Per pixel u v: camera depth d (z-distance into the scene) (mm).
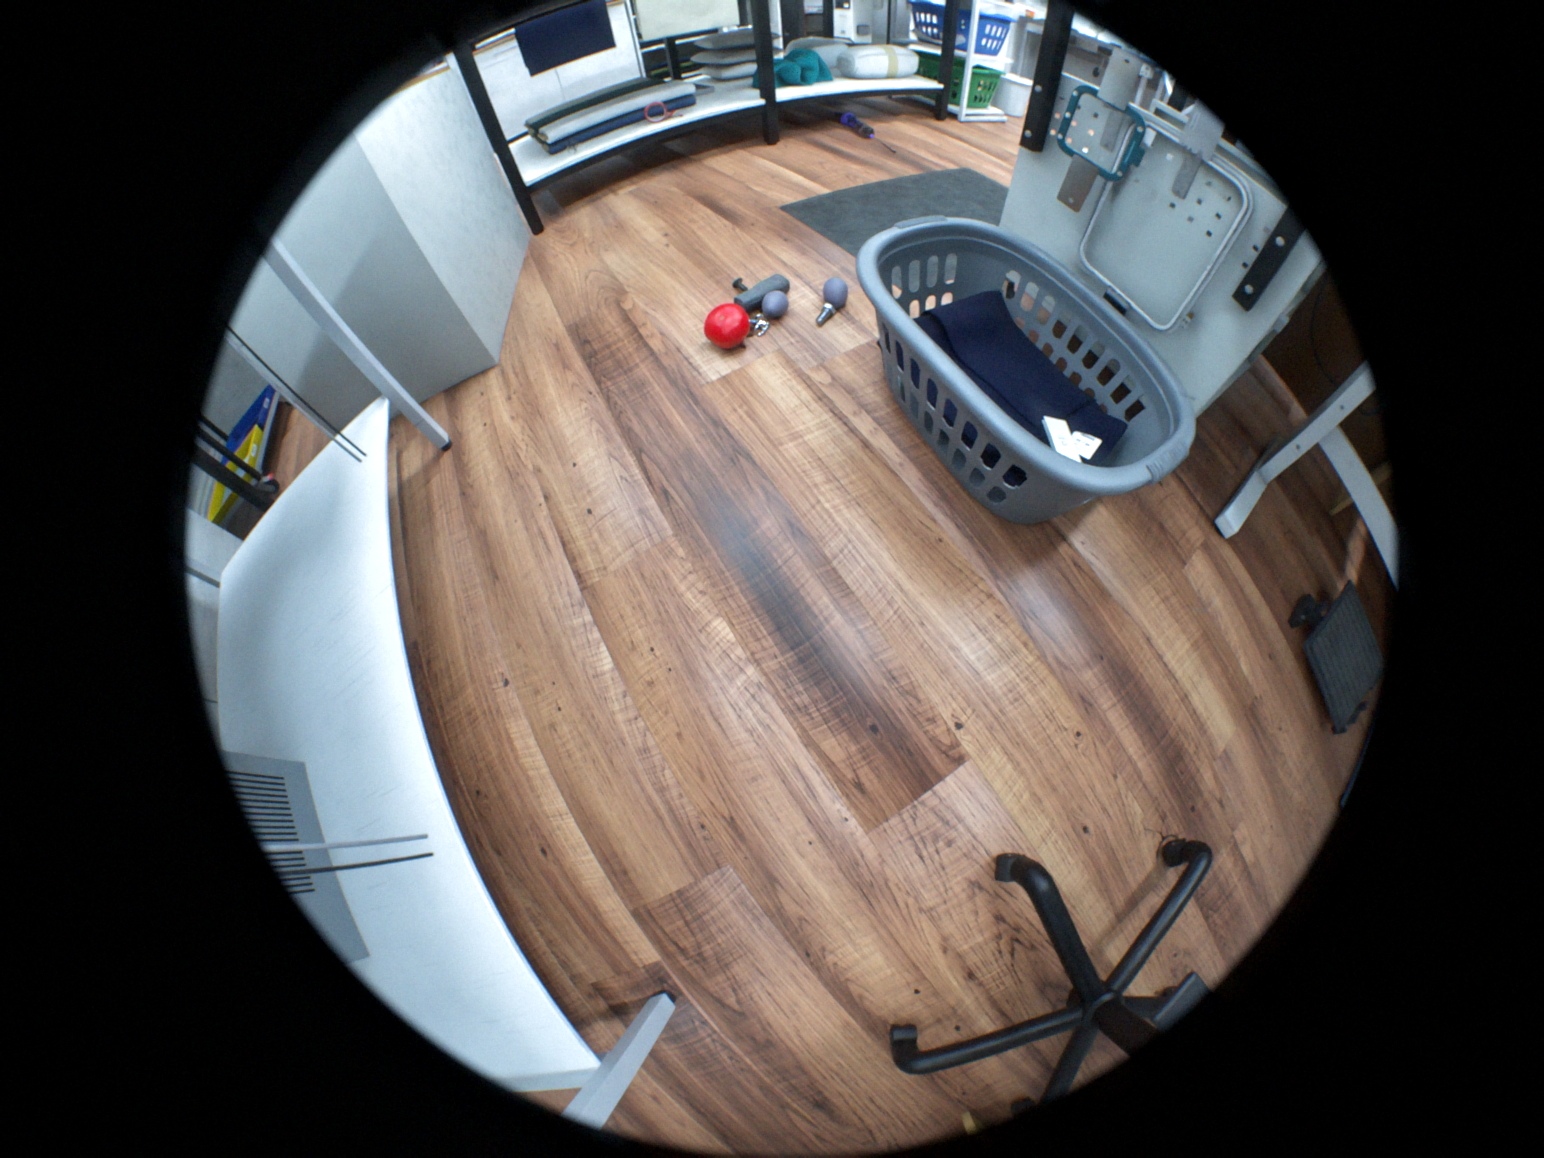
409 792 405
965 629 688
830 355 912
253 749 403
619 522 788
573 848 579
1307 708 544
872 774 615
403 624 732
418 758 423
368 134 353
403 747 427
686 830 593
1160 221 457
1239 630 637
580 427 878
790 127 1555
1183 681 618
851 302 979
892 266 734
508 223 1074
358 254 535
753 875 564
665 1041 439
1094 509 753
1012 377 730
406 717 443
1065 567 715
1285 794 486
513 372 970
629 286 1061
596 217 1271
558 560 767
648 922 534
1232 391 874
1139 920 462
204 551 569
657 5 693
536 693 677
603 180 1429
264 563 556
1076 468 487
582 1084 254
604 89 1331
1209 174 321
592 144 1155
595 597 737
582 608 731
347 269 545
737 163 1374
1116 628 668
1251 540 706
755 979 494
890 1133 331
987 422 529
